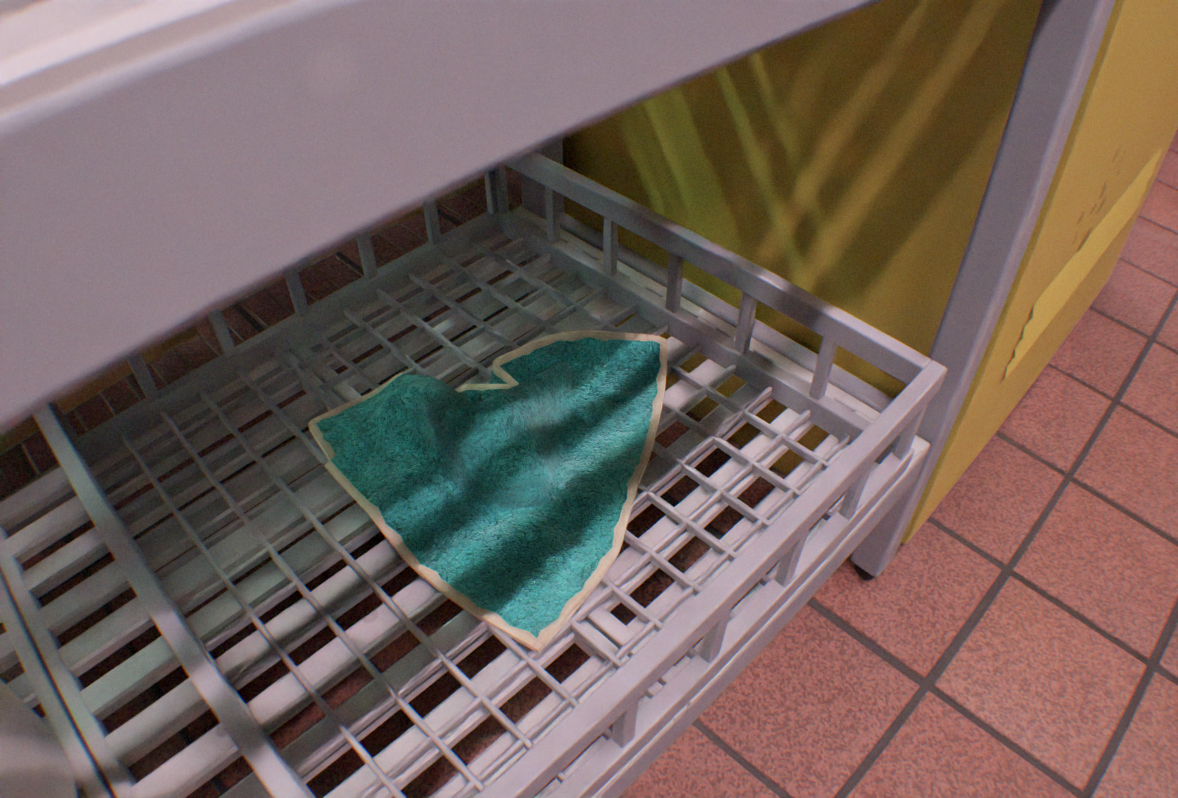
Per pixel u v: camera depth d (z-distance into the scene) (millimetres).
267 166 107
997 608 711
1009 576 735
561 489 536
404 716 651
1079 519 778
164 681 666
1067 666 665
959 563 747
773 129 618
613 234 669
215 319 605
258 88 100
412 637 703
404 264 718
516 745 427
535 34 129
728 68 617
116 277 99
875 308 637
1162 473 817
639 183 761
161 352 726
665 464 582
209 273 109
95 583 508
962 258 501
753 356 627
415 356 673
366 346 681
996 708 642
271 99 103
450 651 467
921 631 698
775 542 414
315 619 495
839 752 623
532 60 132
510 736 442
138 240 99
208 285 110
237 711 349
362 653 466
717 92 638
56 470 578
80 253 94
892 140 548
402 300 740
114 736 434
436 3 113
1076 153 471
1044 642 683
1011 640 687
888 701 652
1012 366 674
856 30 522
